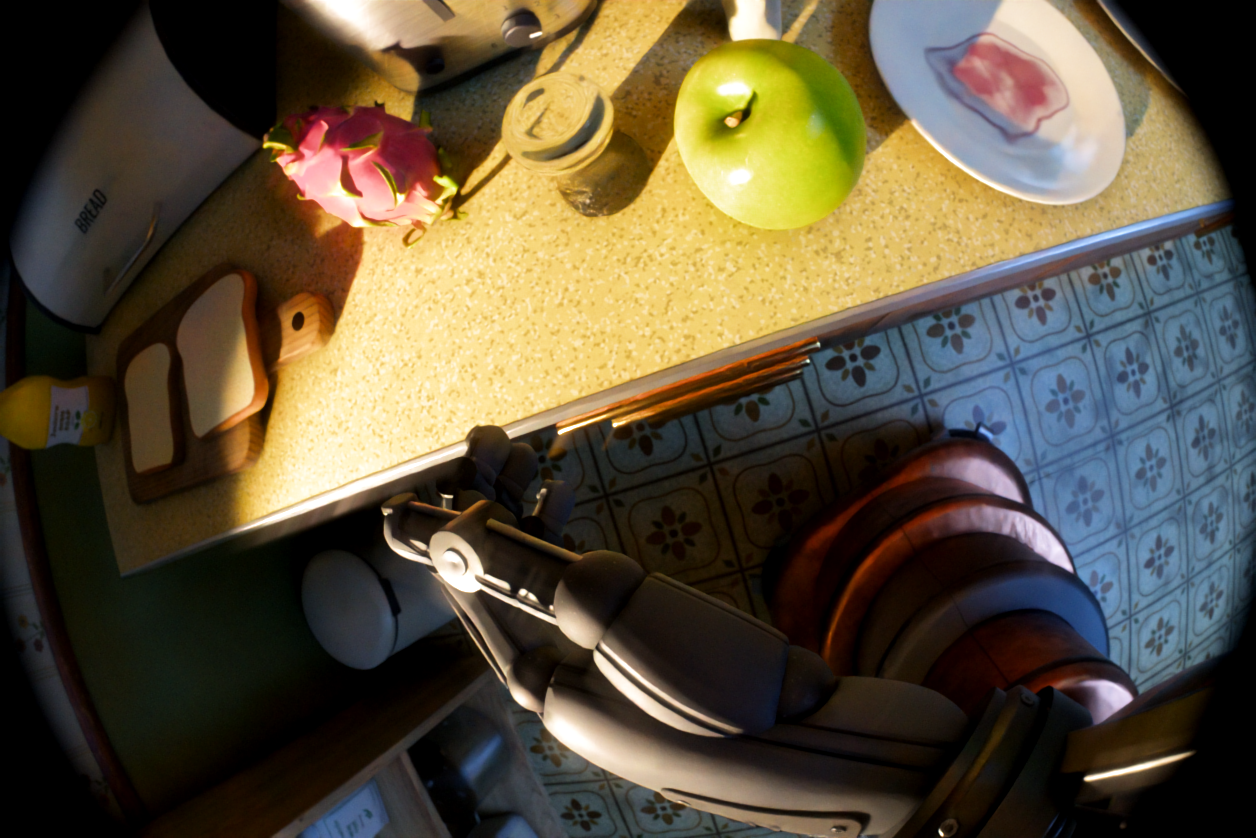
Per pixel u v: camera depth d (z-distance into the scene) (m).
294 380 0.386
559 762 1.342
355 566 1.027
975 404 1.081
